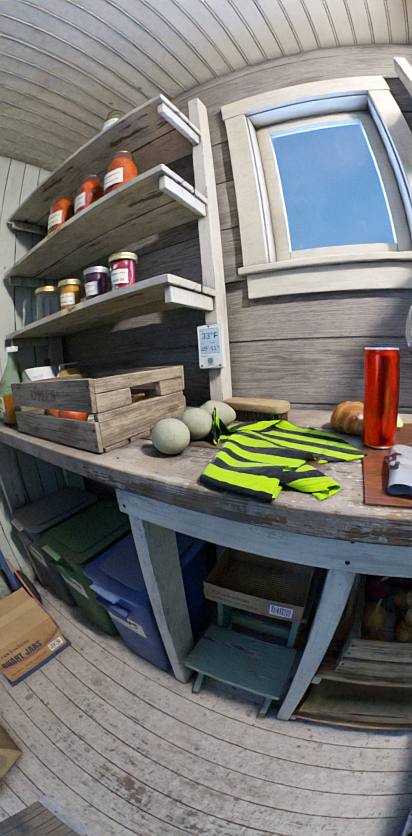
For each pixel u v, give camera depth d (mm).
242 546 332
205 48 392
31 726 322
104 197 540
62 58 322
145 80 531
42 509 947
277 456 367
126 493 429
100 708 464
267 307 703
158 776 242
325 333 641
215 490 307
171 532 532
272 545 309
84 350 1124
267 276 669
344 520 232
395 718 253
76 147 849
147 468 383
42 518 882
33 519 870
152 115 464
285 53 390
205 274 673
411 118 331
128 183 497
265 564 692
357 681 289
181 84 577
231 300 750
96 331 1061
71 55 321
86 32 237
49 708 416
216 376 718
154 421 569
